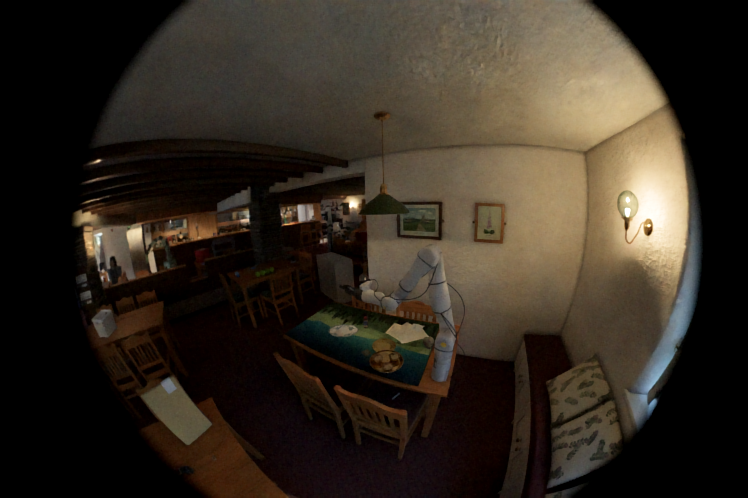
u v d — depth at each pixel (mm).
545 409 596
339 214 9931
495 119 902
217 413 413
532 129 905
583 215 1063
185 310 1947
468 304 1738
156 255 2662
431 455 744
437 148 1626
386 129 1225
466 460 639
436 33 335
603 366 465
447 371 808
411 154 1758
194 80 274
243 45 253
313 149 1552
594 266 900
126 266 2179
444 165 1631
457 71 527
